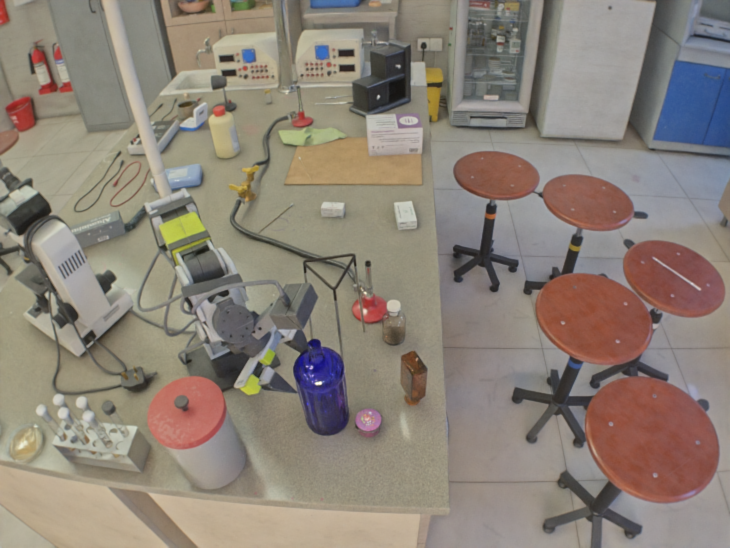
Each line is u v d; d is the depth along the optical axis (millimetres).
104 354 1065
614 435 1179
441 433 914
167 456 886
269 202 1468
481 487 1677
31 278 1020
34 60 3652
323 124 1827
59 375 1021
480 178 2063
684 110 3058
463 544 1535
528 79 3229
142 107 866
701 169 3165
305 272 944
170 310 1160
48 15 3501
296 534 956
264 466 873
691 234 2647
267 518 902
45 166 3476
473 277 2439
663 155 3293
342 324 1116
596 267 2467
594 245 2592
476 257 2412
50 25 3566
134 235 1379
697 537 1470
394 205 1399
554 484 1668
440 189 2998
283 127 1822
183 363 1014
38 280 1015
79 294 1000
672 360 2027
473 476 1708
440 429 920
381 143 1605
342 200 1462
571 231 2681
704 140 3191
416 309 1142
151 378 1017
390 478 853
